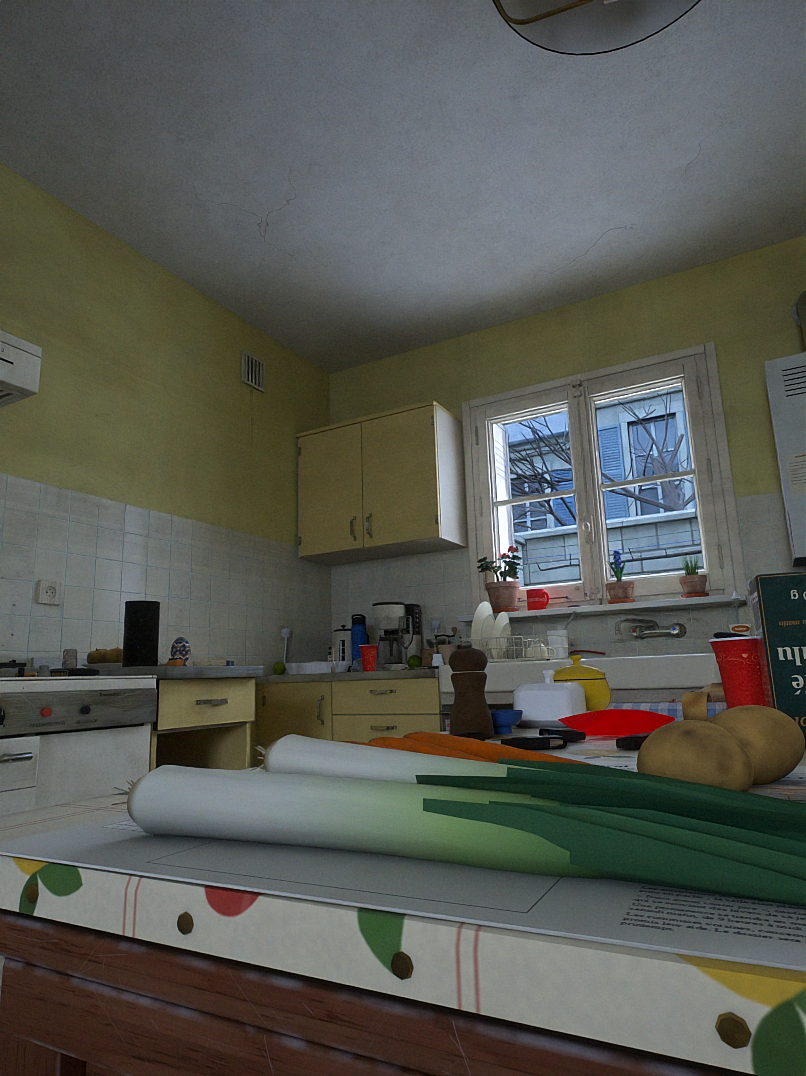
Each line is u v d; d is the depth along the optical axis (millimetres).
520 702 1003
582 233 2692
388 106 2066
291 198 2445
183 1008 256
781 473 2437
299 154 2242
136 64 1899
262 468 3230
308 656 3363
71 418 2352
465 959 205
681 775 357
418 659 3055
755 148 2281
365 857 289
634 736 678
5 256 2211
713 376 2819
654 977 181
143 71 1922
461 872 262
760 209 2585
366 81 1977
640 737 667
